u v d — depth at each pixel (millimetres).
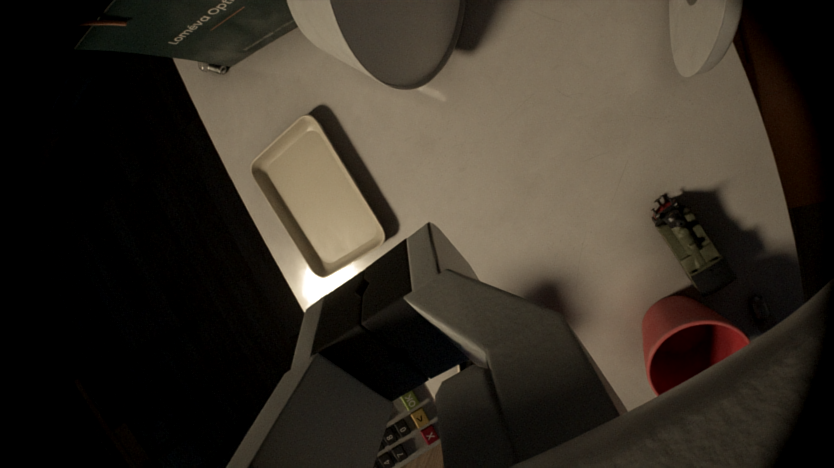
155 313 2230
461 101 413
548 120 391
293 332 1869
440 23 365
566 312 450
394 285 53
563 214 416
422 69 366
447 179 446
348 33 280
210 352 2154
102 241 2211
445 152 436
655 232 390
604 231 408
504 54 384
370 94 443
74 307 2643
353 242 510
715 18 200
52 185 2270
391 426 358
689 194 368
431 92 420
